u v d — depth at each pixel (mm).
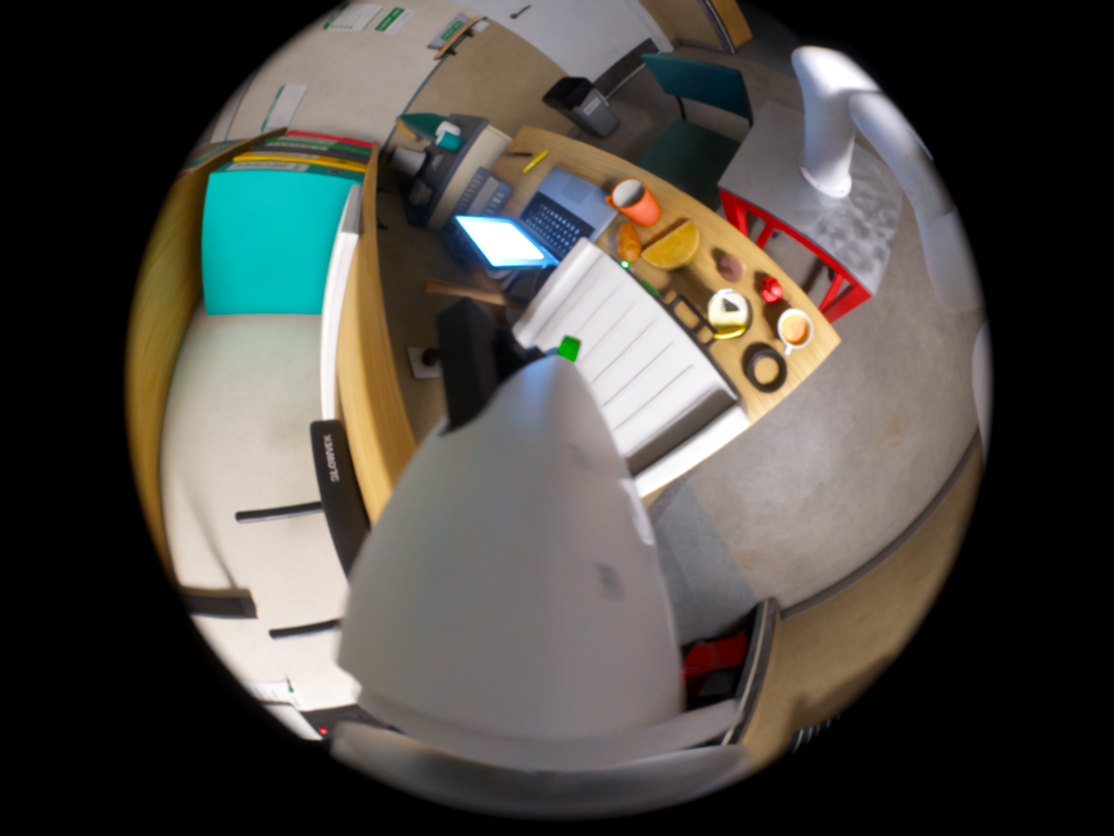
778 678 323
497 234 637
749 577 903
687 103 911
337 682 86
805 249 740
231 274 182
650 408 366
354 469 168
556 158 673
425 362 525
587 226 604
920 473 314
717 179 589
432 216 963
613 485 53
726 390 298
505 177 832
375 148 440
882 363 536
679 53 767
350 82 411
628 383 387
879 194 135
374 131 785
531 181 745
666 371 350
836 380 710
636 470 381
